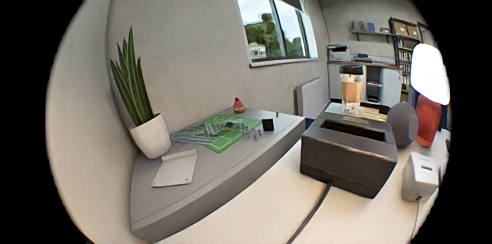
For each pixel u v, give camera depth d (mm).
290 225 113
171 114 587
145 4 307
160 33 442
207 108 720
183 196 212
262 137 379
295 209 132
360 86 269
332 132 147
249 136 389
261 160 312
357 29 1490
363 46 1590
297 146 257
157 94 519
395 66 1028
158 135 359
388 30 821
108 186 134
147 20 364
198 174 274
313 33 1536
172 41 500
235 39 742
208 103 719
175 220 175
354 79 267
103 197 94
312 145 151
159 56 479
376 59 1459
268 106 1068
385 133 103
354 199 108
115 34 265
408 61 699
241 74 832
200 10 534
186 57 576
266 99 1037
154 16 380
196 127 533
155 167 316
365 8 1017
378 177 82
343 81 302
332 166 136
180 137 476
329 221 98
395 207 51
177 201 199
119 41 300
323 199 119
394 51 1005
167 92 552
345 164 119
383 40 1117
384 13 698
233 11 672
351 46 1817
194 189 230
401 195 56
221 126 482
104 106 247
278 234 105
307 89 1297
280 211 136
